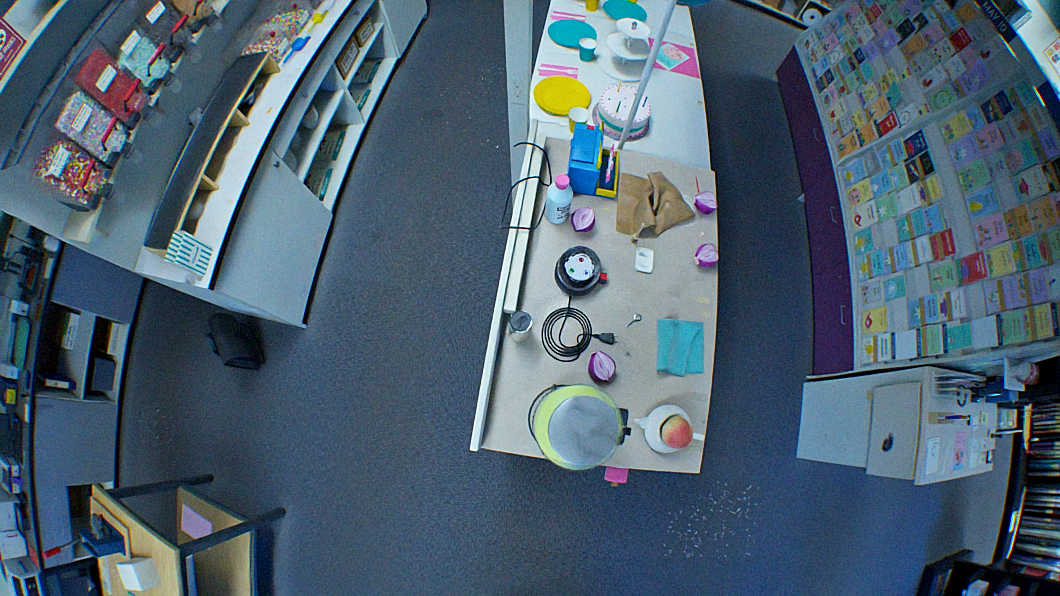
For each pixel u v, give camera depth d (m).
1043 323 0.517
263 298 1.502
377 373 1.900
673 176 1.154
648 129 1.377
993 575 0.894
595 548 1.705
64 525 1.005
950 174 0.992
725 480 1.774
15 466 0.776
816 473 1.760
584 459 0.625
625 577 1.663
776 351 1.929
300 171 1.681
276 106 1.289
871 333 1.411
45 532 0.822
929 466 0.888
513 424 0.987
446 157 2.181
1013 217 0.667
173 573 0.821
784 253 2.064
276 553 1.650
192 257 1.036
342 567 1.655
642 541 1.710
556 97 1.412
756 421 1.842
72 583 0.969
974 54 0.691
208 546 1.061
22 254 0.988
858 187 1.560
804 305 1.990
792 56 2.051
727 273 2.029
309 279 1.878
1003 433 1.281
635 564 1.680
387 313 1.970
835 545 1.640
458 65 2.366
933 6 0.833
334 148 2.049
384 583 1.643
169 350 1.905
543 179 1.145
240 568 1.341
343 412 1.852
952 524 1.563
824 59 1.731
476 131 2.224
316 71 1.464
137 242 1.121
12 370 0.896
